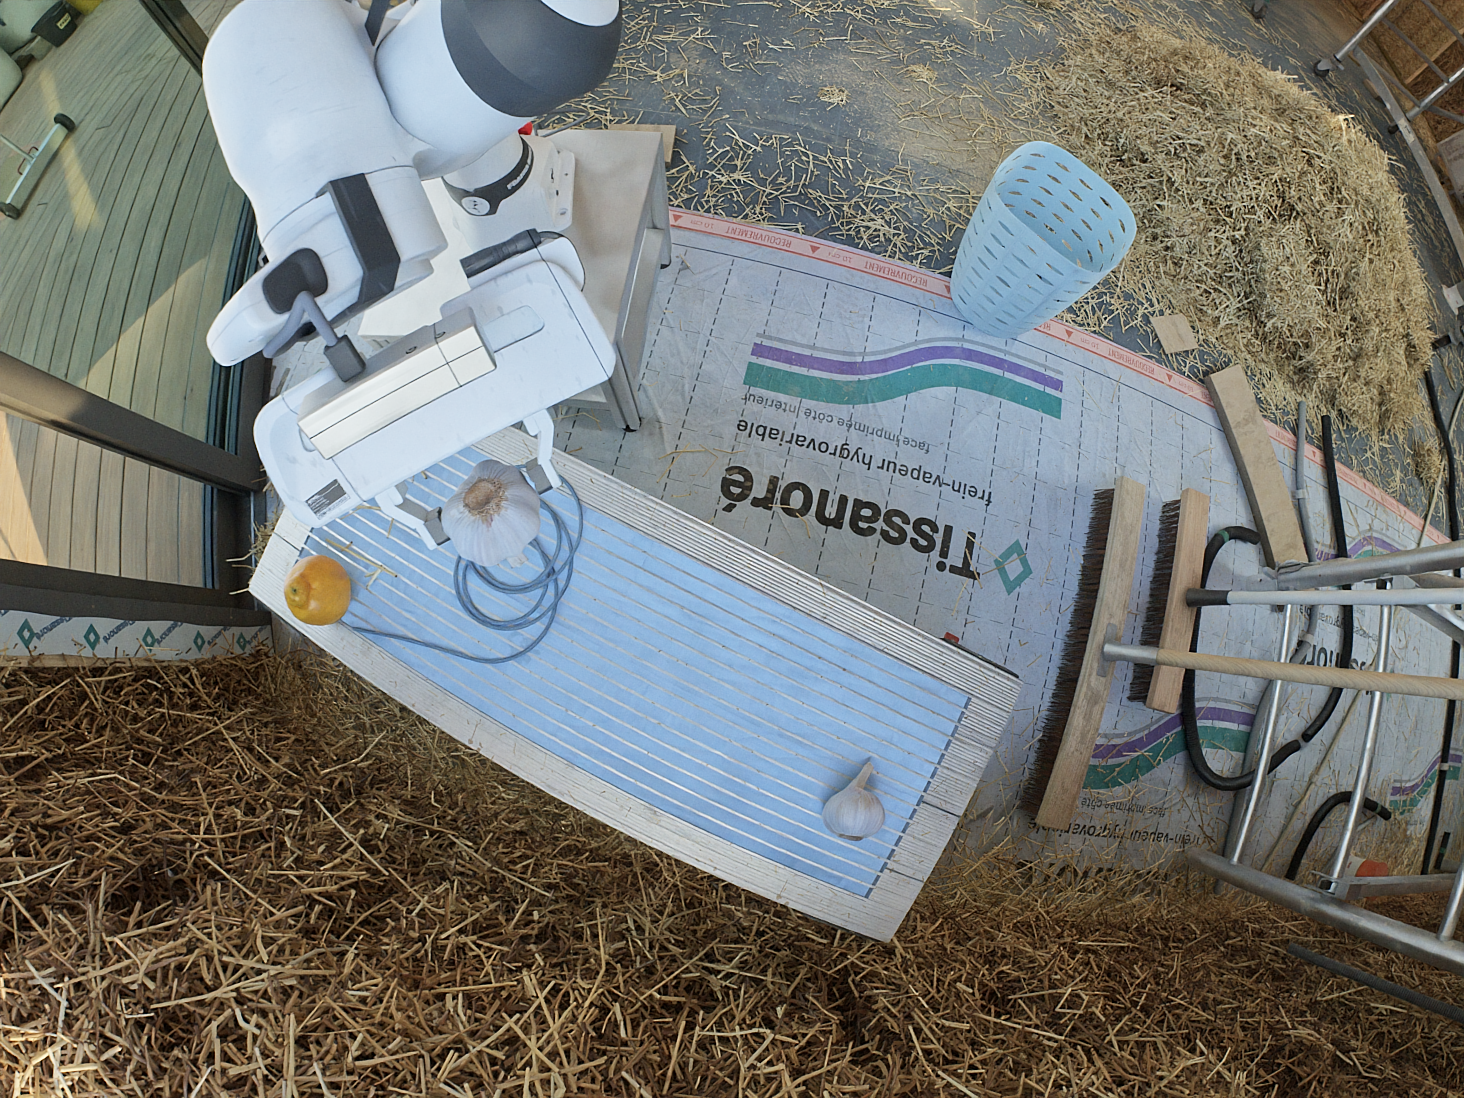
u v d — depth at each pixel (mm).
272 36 162
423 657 536
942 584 1045
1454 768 928
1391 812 926
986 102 1241
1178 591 939
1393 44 1483
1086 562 1051
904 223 1163
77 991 199
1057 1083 365
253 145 183
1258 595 769
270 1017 266
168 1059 201
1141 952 764
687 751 524
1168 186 1096
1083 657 990
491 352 240
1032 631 1031
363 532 555
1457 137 1156
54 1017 165
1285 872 920
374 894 550
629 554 552
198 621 818
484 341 232
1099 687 914
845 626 542
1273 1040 374
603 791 519
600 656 537
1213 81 1024
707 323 1122
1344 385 1048
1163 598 1038
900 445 1085
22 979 174
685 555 551
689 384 1102
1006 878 948
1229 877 802
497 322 279
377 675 534
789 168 1188
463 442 296
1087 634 1029
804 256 1146
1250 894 907
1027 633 1030
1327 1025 381
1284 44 1457
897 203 1170
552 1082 299
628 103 1224
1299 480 1062
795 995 547
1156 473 1080
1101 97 1171
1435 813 893
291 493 272
